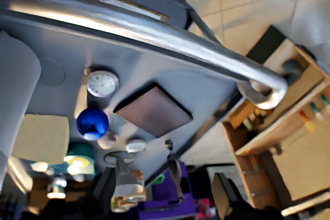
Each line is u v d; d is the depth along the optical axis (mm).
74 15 114
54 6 105
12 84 165
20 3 97
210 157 3004
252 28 1187
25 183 572
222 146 2727
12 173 456
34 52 212
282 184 1262
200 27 474
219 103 376
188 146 479
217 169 3180
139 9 517
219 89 340
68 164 406
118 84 274
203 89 333
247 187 1218
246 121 1433
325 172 986
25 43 199
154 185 2309
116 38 208
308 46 1387
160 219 2031
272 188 1325
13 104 162
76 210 96
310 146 1121
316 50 1438
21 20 158
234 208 100
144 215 1987
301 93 1245
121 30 131
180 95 335
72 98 292
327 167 981
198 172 3287
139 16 131
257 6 1052
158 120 366
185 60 247
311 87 1173
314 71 1160
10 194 3188
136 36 138
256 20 1137
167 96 315
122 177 424
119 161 486
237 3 1026
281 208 1214
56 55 224
